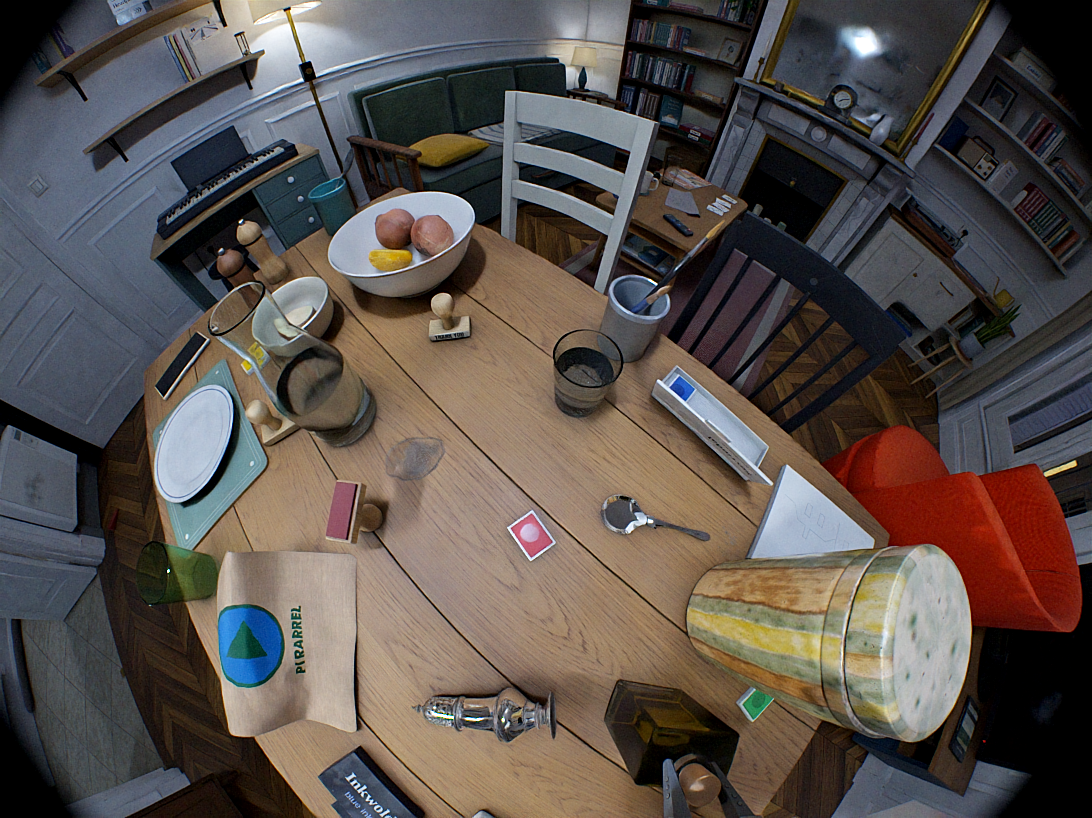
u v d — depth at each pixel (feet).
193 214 2.762
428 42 4.044
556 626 0.908
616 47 5.794
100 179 1.639
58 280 1.713
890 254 4.088
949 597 0.261
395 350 1.399
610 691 0.802
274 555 0.838
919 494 1.422
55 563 1.563
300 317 1.332
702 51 4.254
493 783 0.638
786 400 1.922
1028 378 1.995
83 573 2.009
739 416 1.282
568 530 1.061
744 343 4.662
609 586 0.971
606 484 1.139
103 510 2.789
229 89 2.409
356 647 0.833
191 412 1.152
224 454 1.104
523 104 1.884
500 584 0.970
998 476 1.357
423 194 1.523
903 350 5.042
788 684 0.410
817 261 1.306
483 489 1.120
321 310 1.254
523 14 4.555
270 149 3.247
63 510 1.883
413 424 1.229
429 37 3.964
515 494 1.115
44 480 1.702
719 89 5.135
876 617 0.294
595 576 0.987
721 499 1.110
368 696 0.755
